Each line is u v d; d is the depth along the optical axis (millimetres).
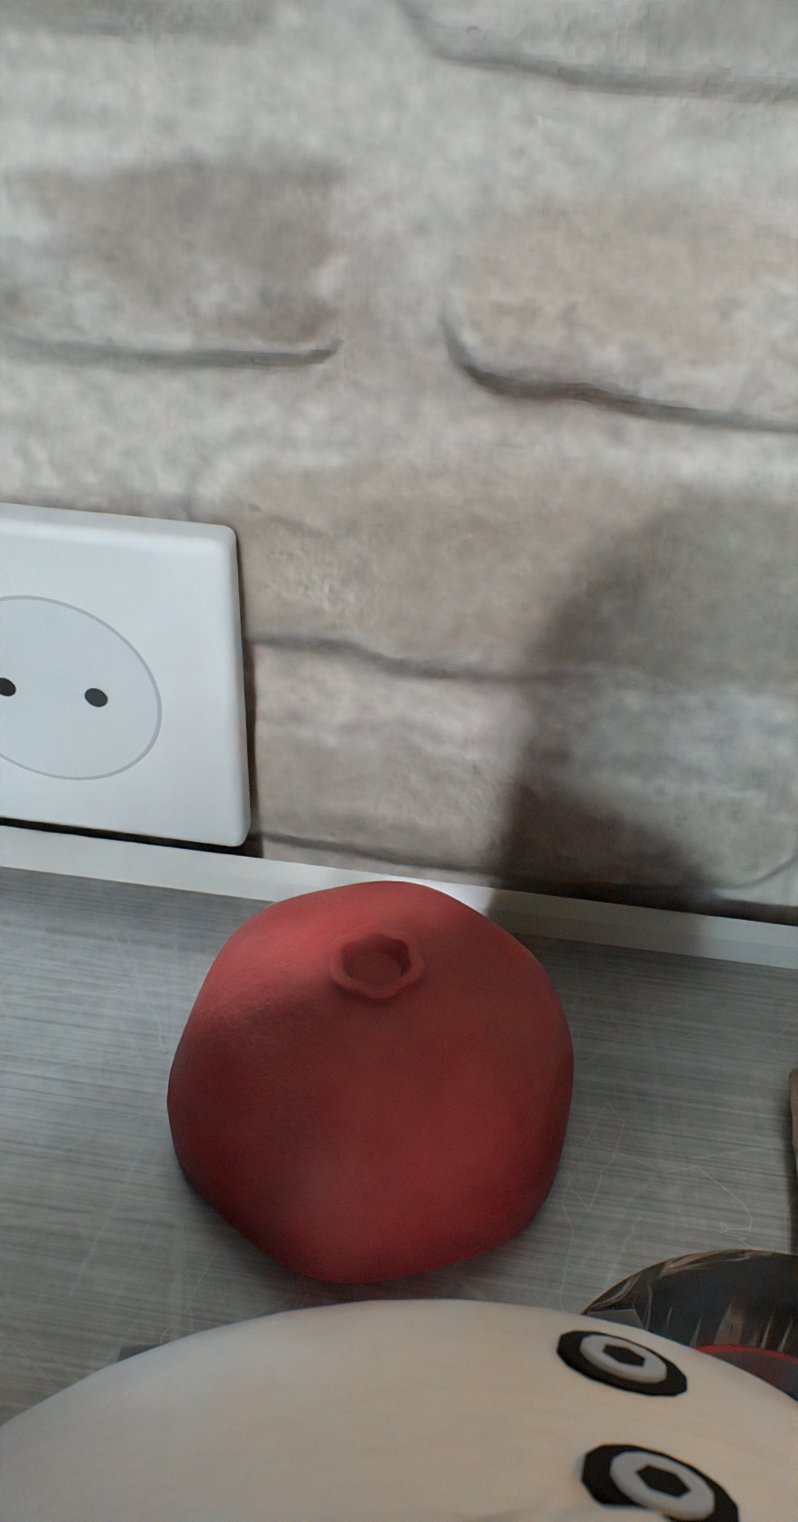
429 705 329
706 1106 309
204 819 336
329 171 256
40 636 309
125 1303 271
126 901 353
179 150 258
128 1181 291
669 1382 83
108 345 281
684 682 311
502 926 348
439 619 308
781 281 250
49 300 275
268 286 267
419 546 299
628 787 330
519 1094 271
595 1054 319
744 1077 316
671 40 233
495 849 347
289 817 352
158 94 254
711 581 294
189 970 336
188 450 297
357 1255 268
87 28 248
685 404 268
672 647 305
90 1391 88
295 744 338
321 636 315
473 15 233
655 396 268
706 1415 80
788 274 249
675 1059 319
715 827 332
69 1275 275
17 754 332
